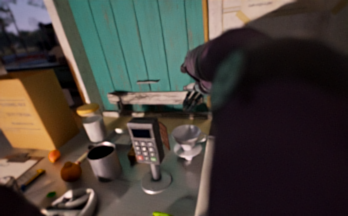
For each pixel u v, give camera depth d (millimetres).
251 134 83
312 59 94
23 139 910
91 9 895
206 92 544
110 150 702
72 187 655
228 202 76
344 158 65
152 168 608
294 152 68
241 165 78
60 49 3661
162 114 1048
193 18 787
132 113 1108
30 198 632
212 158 99
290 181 64
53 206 540
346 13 517
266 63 100
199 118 991
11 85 750
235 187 76
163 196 573
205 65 267
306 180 62
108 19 895
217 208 81
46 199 619
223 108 111
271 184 67
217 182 86
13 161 832
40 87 809
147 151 550
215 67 182
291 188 63
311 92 83
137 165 719
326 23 540
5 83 753
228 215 72
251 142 80
